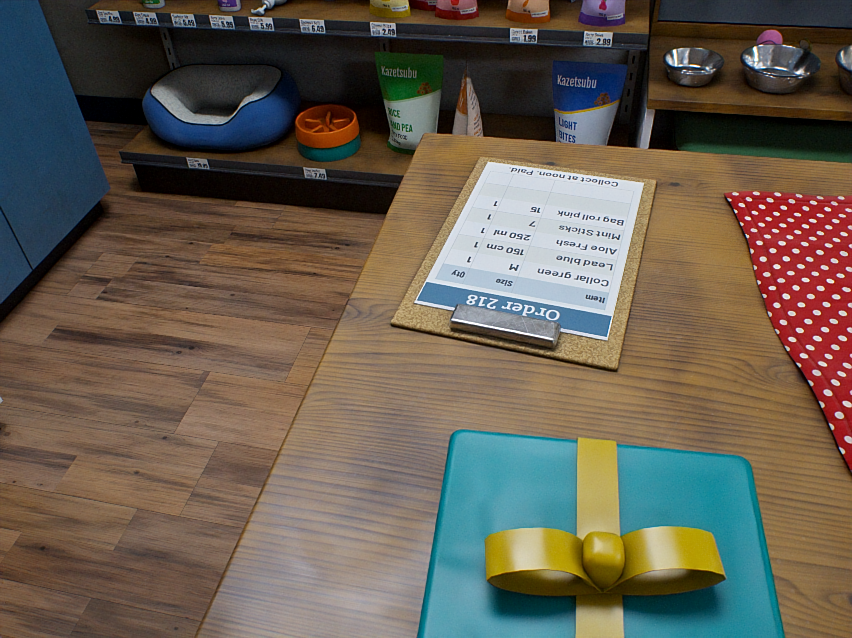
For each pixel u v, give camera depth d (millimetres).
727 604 294
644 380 515
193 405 1718
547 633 289
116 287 2048
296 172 2172
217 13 1992
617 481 337
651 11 2081
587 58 2165
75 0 2463
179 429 1667
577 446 352
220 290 2018
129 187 2425
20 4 1833
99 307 1989
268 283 2030
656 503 329
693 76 1823
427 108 2081
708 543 294
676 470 341
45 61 1938
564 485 338
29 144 1918
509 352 540
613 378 517
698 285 585
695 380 512
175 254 2147
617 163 721
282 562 426
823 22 1971
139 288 2040
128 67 2592
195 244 2178
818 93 1803
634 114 2293
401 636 391
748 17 2004
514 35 1827
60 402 1744
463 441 359
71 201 2099
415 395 514
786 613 391
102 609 1363
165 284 2048
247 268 2083
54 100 1986
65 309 1990
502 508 331
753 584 299
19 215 1913
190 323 1926
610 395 506
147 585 1394
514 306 569
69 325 1942
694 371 519
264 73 2291
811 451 465
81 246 2197
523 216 655
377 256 631
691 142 1928
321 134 2120
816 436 473
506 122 2299
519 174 705
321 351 1828
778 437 474
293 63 2389
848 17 1949
